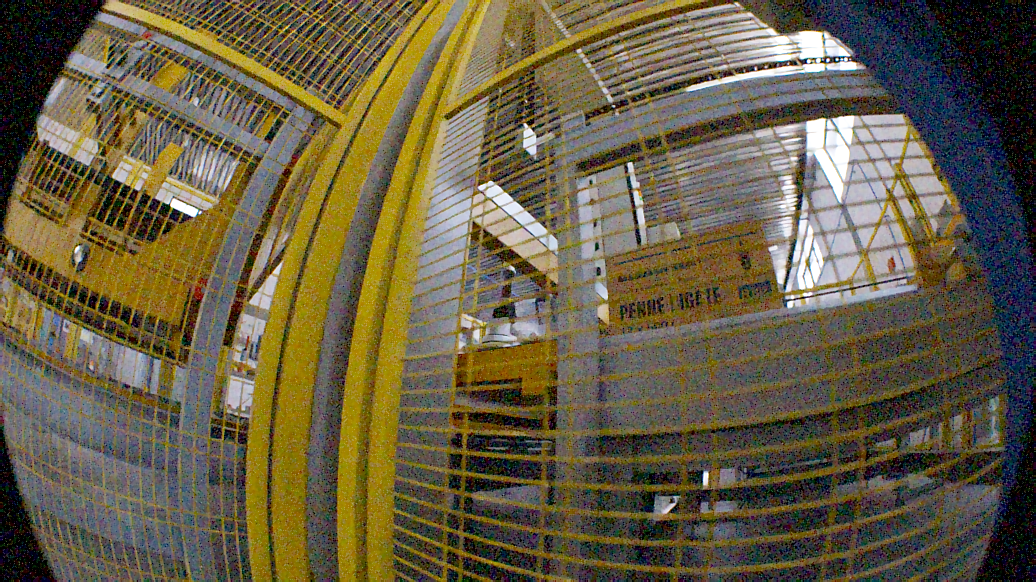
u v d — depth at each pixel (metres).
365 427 0.383
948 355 0.191
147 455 0.471
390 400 0.382
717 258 0.643
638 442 0.584
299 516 0.366
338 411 0.575
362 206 0.792
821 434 0.382
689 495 1.374
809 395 0.369
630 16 0.326
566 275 0.593
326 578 0.490
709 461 0.496
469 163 0.856
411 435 0.593
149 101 0.322
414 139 0.530
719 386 0.465
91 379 0.340
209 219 0.628
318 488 0.567
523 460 2.036
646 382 0.541
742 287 0.596
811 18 0.087
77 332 0.778
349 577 0.321
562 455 0.503
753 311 0.571
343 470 0.375
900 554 0.192
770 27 0.124
